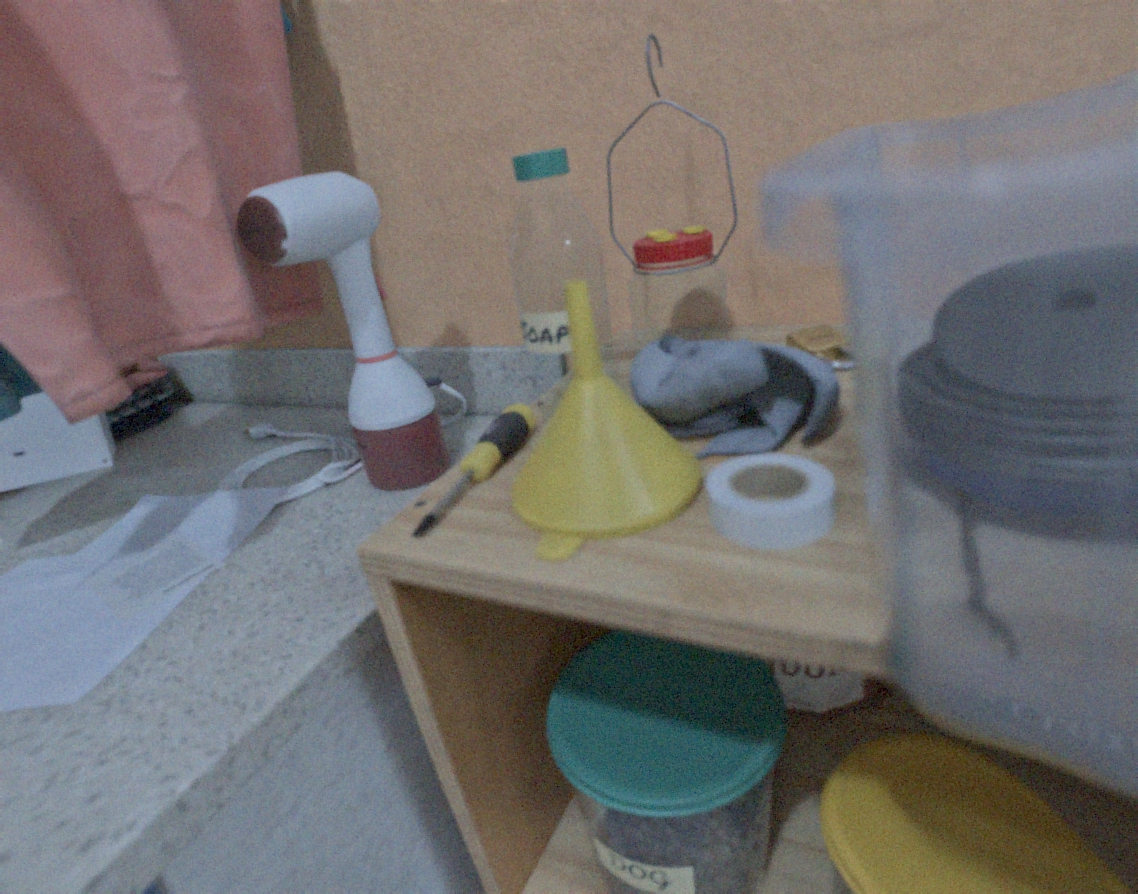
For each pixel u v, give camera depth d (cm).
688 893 43.3
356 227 57.2
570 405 35.0
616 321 70.2
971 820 37.7
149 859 33.8
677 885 42.8
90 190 48.6
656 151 60.9
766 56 53.3
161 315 53.5
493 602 46.3
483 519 37.1
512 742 49.6
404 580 35.6
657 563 30.6
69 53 45.8
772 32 52.2
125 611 52.5
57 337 41.5
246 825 39.1
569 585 30.2
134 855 33.2
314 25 71.2
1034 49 45.7
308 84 75.0
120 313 52.1
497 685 47.3
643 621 28.8
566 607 30.7
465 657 43.5
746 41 53.4
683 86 57.3
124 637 49.1
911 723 60.4
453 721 42.6
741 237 60.7
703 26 54.4
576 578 30.6
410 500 63.7
